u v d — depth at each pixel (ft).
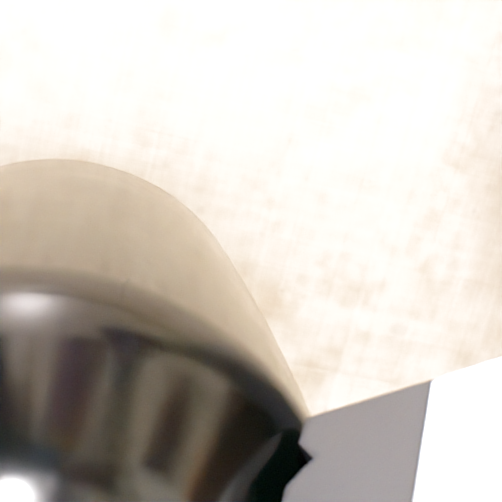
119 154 0.469
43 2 0.451
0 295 0.290
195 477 0.273
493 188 0.485
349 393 0.506
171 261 0.344
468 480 0.253
